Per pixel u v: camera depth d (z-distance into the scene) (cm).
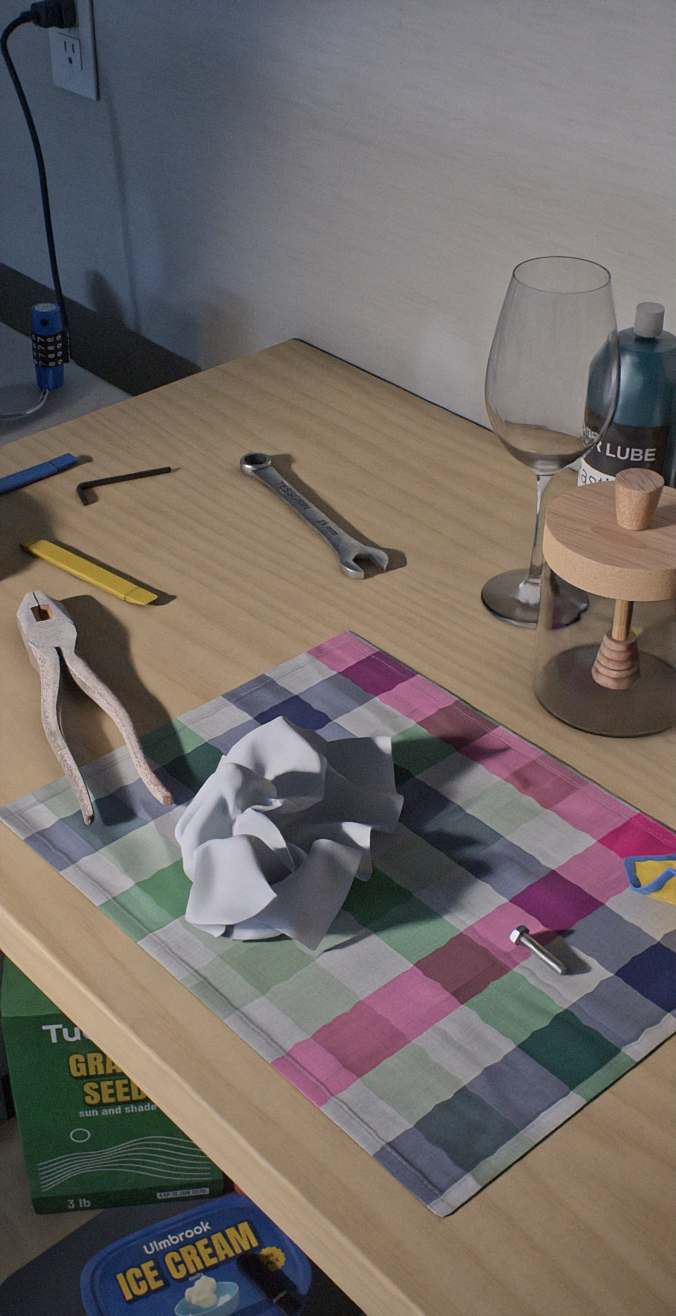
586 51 107.1
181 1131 138.6
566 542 90.9
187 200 146.8
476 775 92.7
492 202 118.6
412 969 80.4
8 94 162.7
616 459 105.1
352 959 81.0
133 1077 78.9
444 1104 73.6
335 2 122.9
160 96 143.9
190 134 142.7
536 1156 71.4
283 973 80.2
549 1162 71.1
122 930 82.8
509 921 83.1
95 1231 141.4
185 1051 76.3
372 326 134.0
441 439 126.4
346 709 97.8
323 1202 69.5
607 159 109.2
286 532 114.9
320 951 81.4
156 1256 128.2
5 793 91.6
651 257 109.5
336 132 128.4
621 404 102.9
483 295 122.9
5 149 167.2
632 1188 70.0
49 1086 133.8
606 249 112.2
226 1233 129.9
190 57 138.6
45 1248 140.3
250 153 137.4
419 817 89.7
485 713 97.6
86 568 110.2
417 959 81.0
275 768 88.9
